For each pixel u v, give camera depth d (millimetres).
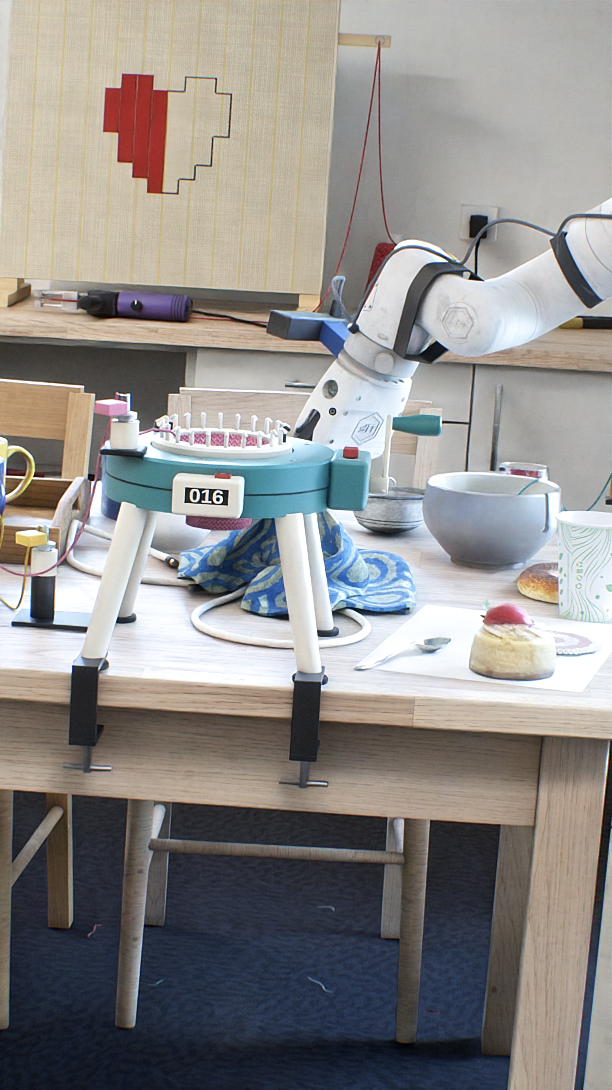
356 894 3888
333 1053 3254
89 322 4632
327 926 3737
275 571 2564
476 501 2787
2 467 2776
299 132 4803
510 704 2258
